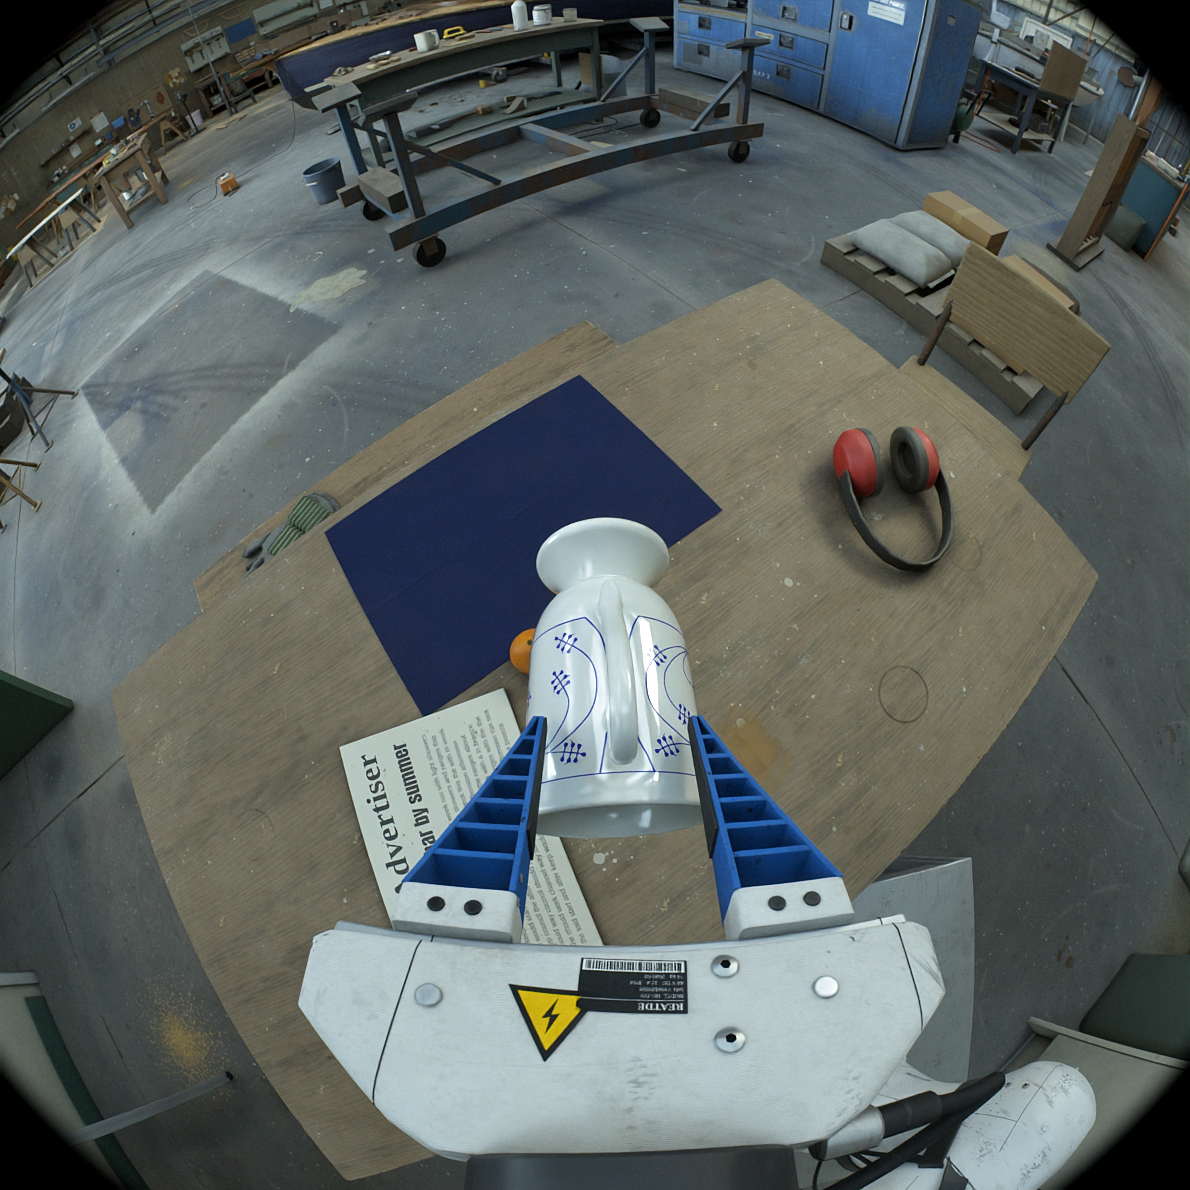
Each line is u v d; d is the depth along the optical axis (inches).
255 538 40.17
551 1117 2.59
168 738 22.07
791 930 4.31
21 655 57.25
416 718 22.17
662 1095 2.74
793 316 31.32
